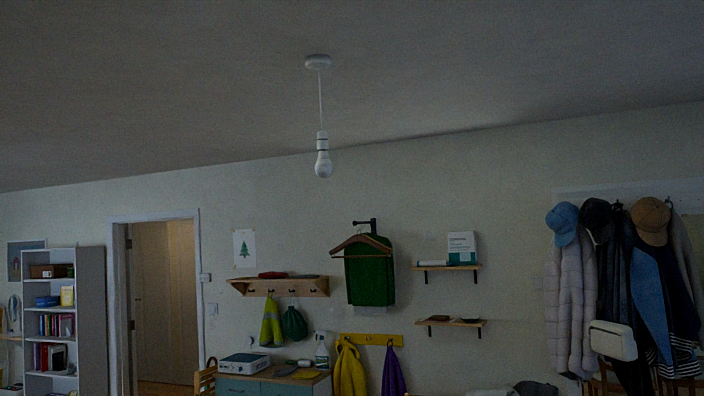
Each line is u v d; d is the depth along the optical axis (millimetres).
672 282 2539
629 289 2508
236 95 2032
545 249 2986
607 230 2673
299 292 3677
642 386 2610
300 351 3679
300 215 3713
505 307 3074
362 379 3382
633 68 1982
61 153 3122
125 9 1210
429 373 3264
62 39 1366
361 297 3322
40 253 4774
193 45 1466
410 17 1358
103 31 1330
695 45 1741
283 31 1402
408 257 3348
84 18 1245
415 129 3021
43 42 1379
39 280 4518
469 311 3166
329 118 2569
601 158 2873
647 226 2597
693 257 2585
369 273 3308
